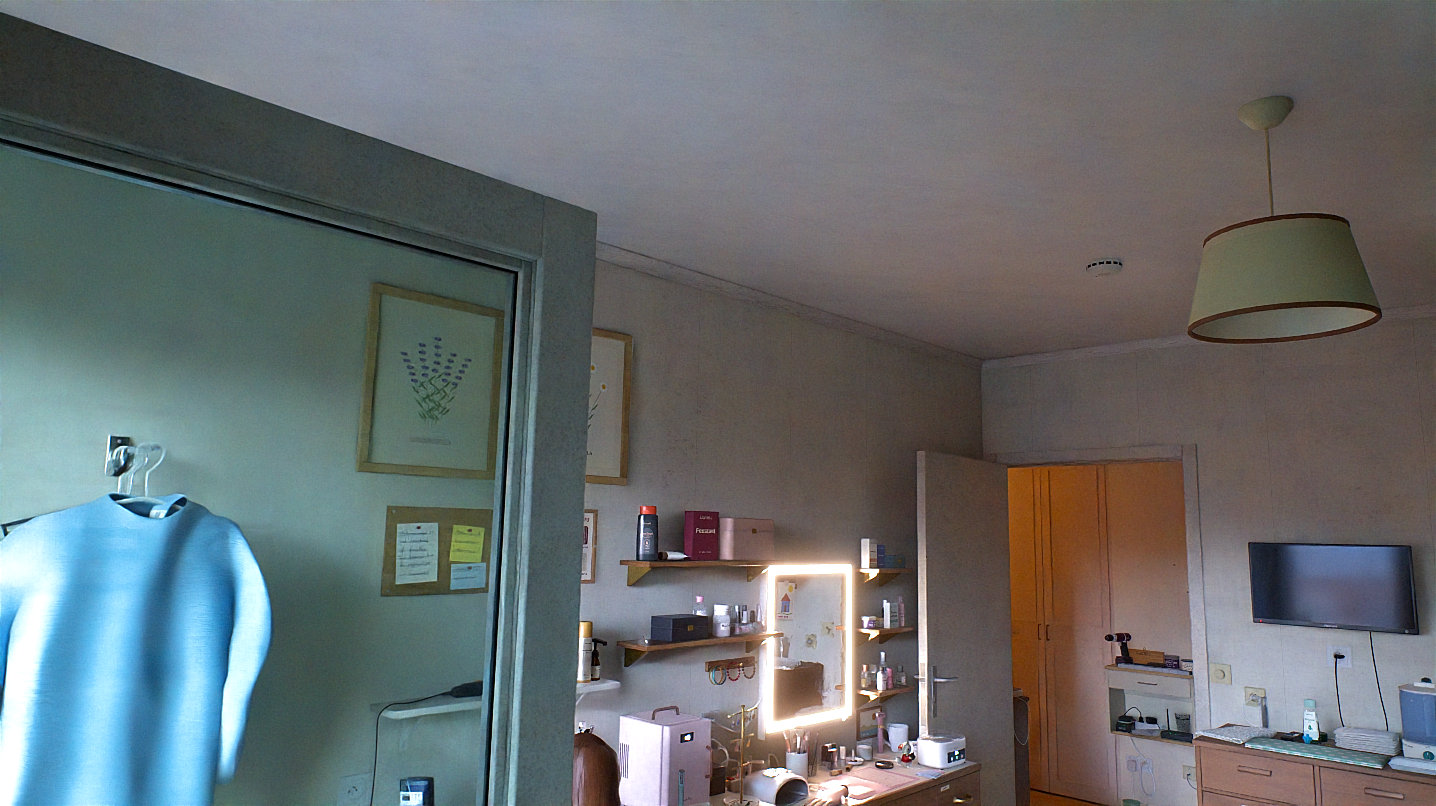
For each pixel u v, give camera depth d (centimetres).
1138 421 424.2
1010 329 408.2
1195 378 409.0
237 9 166.8
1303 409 378.0
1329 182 235.4
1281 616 364.7
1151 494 568.4
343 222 103.7
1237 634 385.1
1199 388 407.3
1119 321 389.0
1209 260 190.0
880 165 230.7
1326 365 374.1
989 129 209.1
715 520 315.8
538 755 113.7
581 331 124.3
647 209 265.9
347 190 102.1
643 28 170.2
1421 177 231.0
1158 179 235.8
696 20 167.2
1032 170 231.8
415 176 108.3
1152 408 420.5
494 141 221.4
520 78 190.1
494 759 111.9
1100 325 397.0
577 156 229.2
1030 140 214.4
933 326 405.6
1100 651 578.9
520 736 112.1
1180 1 158.1
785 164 231.4
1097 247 291.5
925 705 383.1
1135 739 557.9
